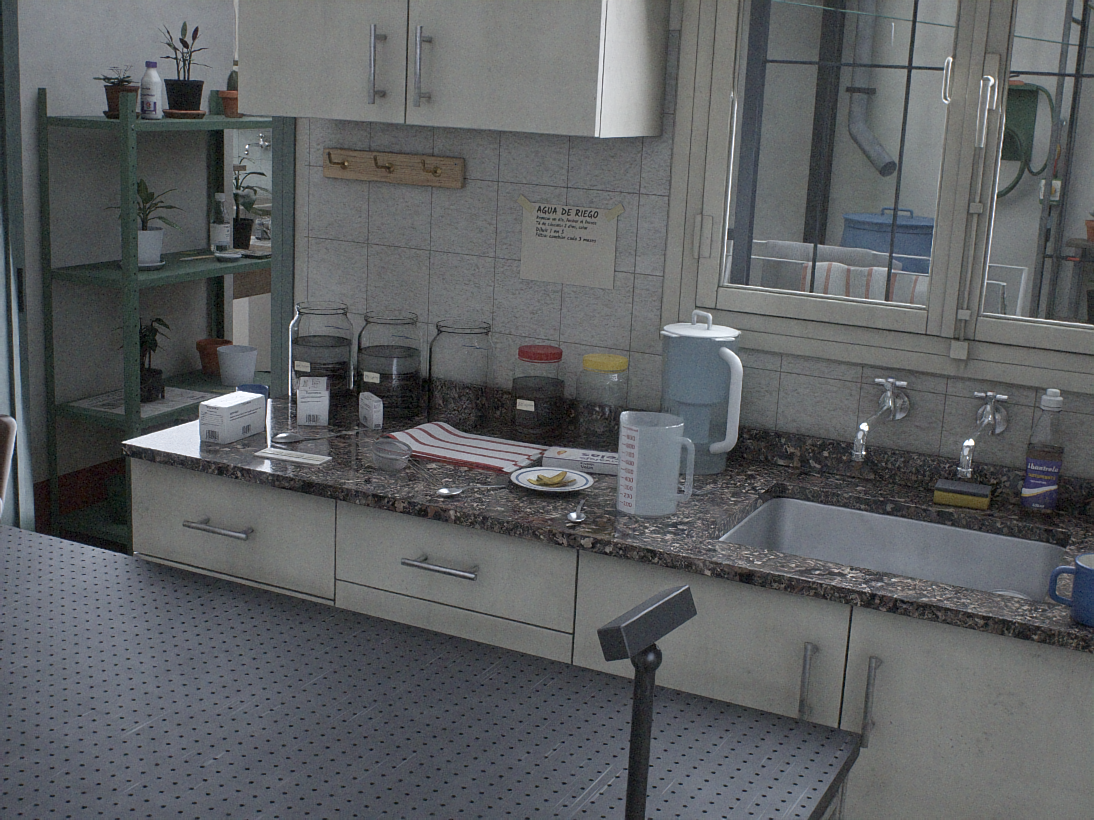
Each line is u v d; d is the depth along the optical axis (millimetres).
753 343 2603
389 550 2358
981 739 1968
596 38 2321
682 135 2590
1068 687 1901
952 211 2394
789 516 2499
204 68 4649
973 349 2428
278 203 3018
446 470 2473
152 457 2521
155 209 4241
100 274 4081
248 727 1864
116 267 4230
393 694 1985
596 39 2321
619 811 1697
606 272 2716
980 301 2407
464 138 2802
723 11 2505
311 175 2978
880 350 2501
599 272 2723
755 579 2048
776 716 1974
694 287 2634
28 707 1886
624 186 2670
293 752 1802
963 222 2385
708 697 2025
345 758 1794
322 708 1930
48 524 4308
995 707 1951
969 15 2324
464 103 2450
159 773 1731
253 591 2344
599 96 2348
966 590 1999
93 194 4282
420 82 2438
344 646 2141
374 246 2941
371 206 2926
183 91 4241
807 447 2585
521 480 2382
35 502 4246
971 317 2412
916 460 2500
